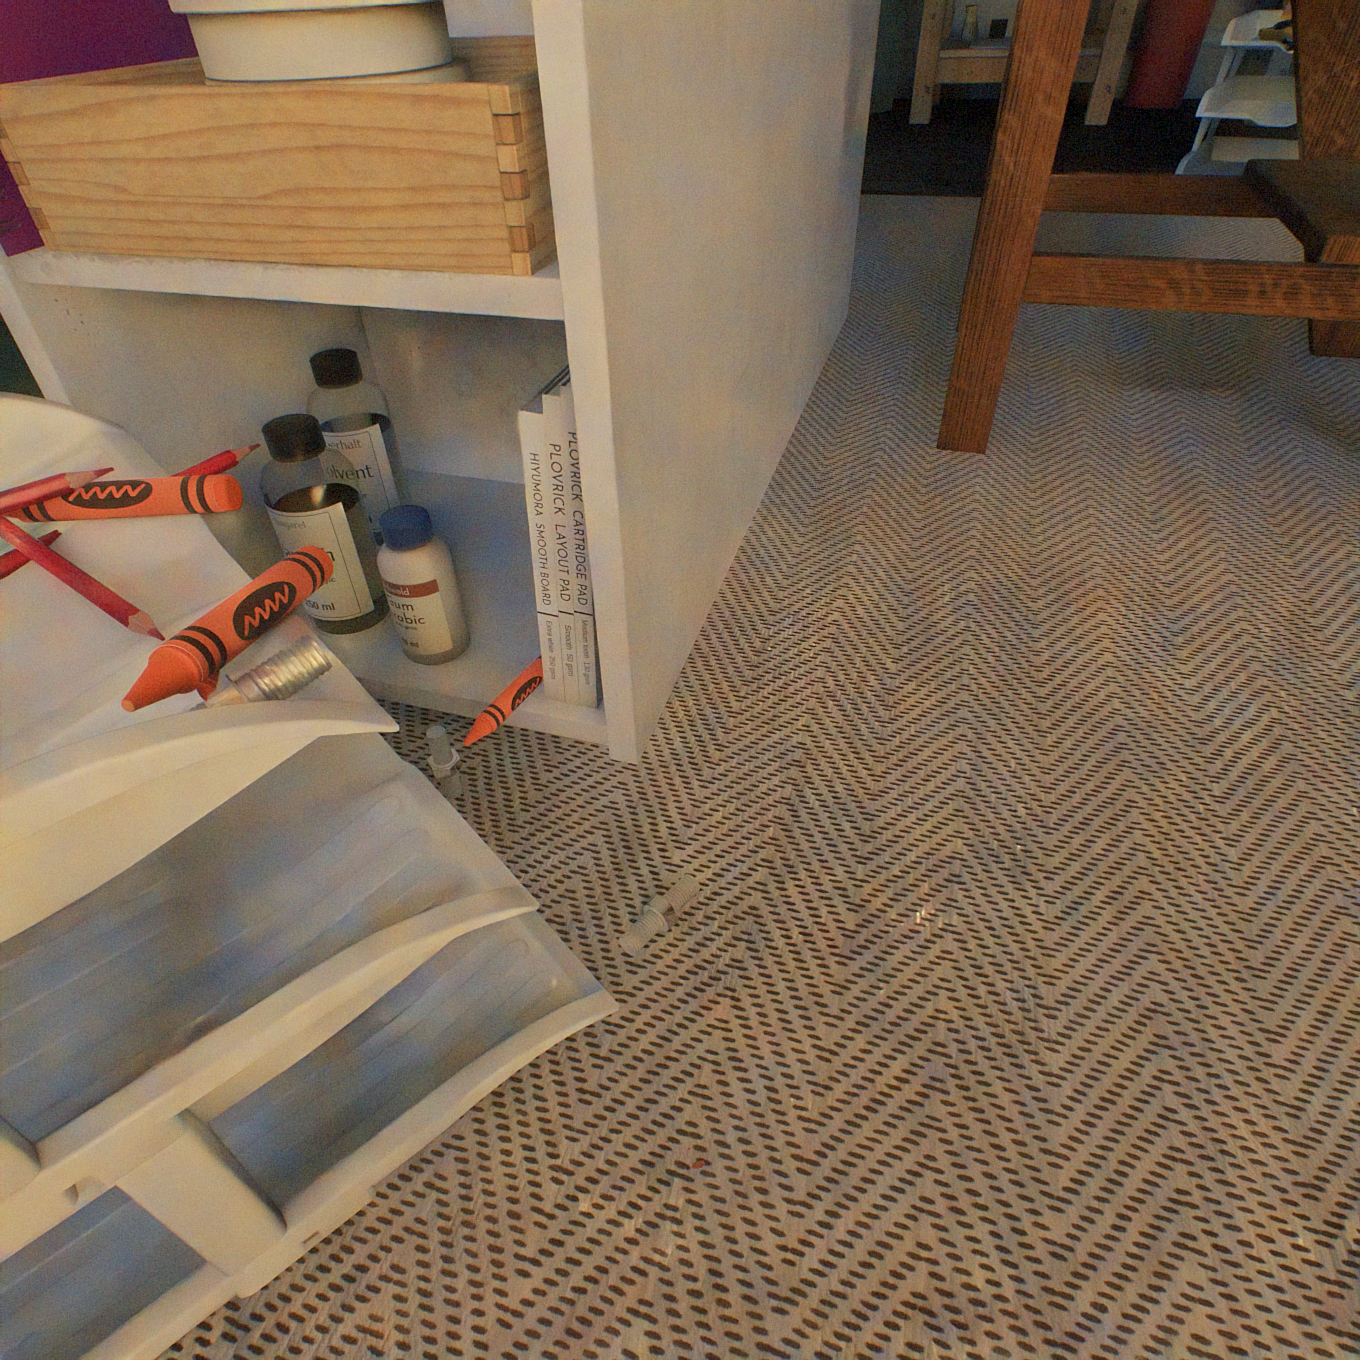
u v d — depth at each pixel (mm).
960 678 613
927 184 1921
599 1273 343
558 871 495
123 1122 234
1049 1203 356
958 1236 348
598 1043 415
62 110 391
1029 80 679
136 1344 289
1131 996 425
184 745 191
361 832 354
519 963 430
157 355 555
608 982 440
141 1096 239
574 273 363
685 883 468
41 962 326
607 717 537
